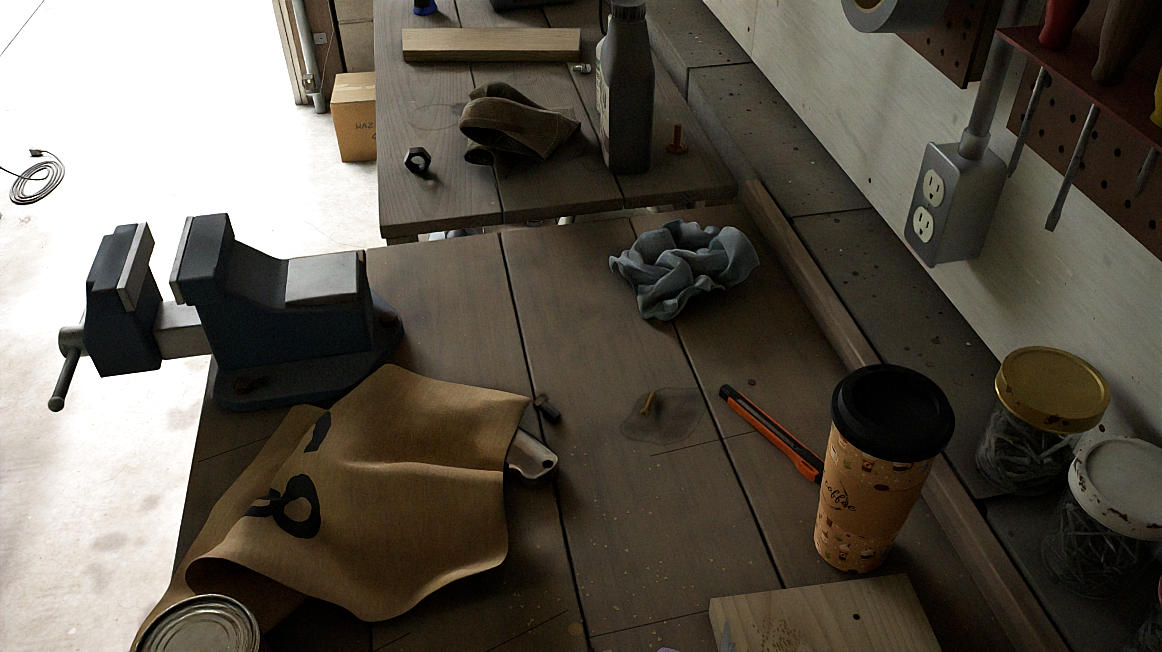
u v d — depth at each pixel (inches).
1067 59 22.44
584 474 29.25
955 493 26.89
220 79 135.19
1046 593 24.15
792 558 26.64
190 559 26.39
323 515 26.91
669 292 35.18
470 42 54.90
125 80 135.64
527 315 35.60
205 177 112.50
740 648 23.59
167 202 108.01
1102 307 25.63
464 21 59.64
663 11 57.40
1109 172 23.38
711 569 26.38
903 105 35.21
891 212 37.40
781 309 35.76
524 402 30.86
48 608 64.60
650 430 30.74
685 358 33.58
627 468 29.44
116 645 62.34
